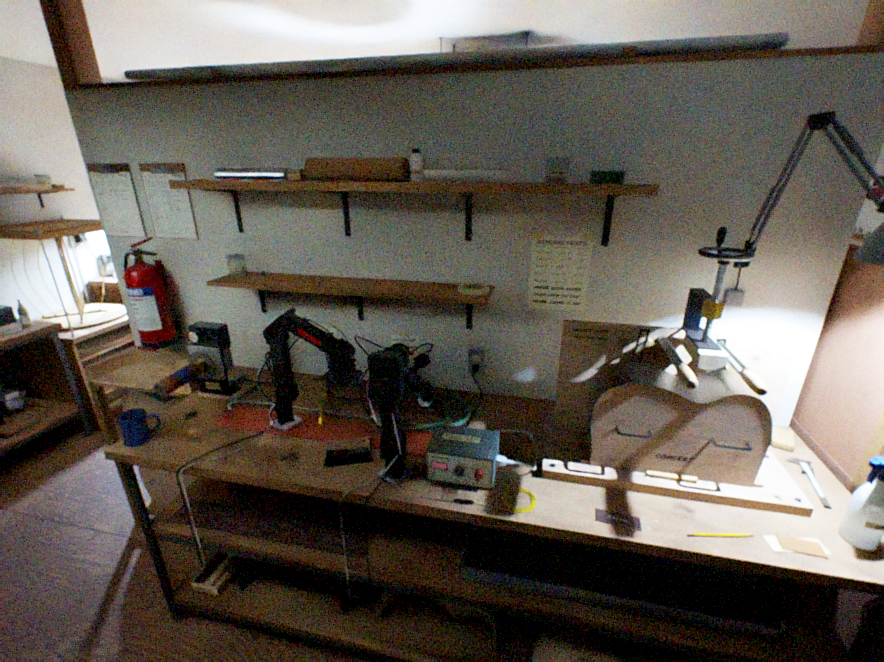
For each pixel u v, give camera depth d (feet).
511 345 5.834
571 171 4.917
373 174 5.060
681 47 4.338
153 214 6.327
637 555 4.734
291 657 5.554
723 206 4.705
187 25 7.554
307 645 5.693
